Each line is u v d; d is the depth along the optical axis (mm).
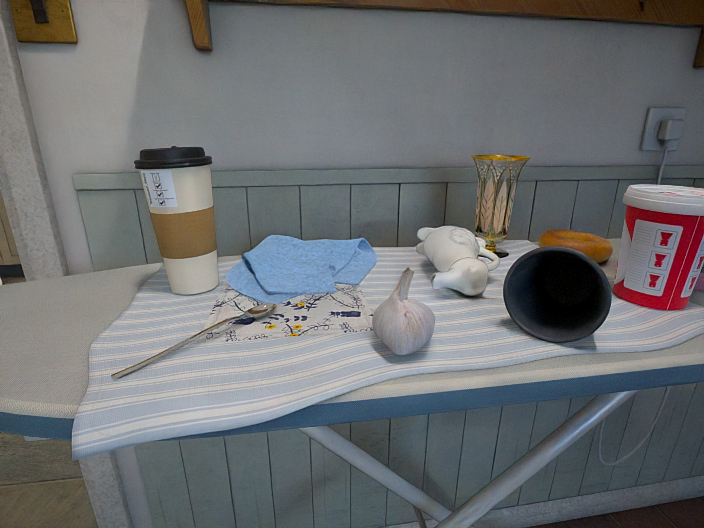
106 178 652
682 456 1123
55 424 275
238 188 696
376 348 351
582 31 705
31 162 619
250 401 281
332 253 583
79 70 608
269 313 417
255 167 695
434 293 471
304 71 658
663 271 409
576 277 424
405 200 750
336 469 936
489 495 561
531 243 679
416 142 724
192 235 441
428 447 959
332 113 686
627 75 744
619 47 724
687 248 394
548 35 698
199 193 435
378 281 509
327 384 299
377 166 727
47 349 350
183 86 637
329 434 568
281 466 908
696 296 462
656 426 1063
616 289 459
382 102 692
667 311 421
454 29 672
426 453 964
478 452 990
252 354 341
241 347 353
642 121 778
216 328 369
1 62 571
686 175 820
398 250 640
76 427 259
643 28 720
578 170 778
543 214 804
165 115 647
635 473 1114
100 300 454
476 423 958
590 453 1056
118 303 446
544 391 318
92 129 637
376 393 296
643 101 765
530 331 367
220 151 678
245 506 931
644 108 770
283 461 905
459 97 710
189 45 620
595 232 836
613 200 818
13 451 1355
